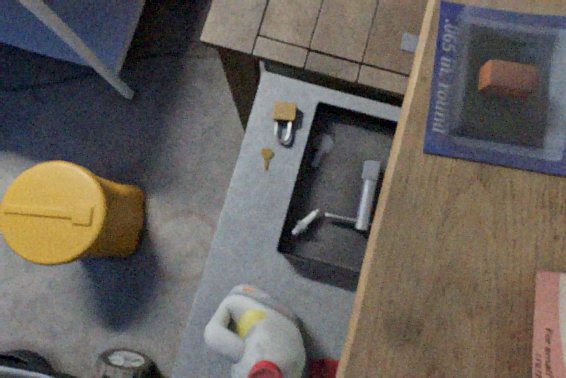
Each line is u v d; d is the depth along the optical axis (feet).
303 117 2.250
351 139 2.225
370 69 2.435
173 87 5.391
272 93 2.264
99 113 5.321
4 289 4.996
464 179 0.946
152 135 5.297
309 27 2.466
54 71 5.386
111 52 4.653
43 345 4.917
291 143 2.228
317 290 2.123
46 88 5.352
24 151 5.232
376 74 2.431
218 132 5.323
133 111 5.335
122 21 4.708
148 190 5.199
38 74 5.376
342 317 2.108
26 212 3.814
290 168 2.209
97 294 5.012
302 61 2.432
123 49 4.708
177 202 5.186
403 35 2.465
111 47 4.662
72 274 5.037
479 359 0.892
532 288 0.915
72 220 3.806
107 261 5.068
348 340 0.914
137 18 4.826
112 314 4.984
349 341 0.903
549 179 0.951
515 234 0.931
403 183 0.942
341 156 2.211
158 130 5.308
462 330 0.900
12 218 3.827
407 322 0.899
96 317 4.975
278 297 2.114
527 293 0.914
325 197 2.178
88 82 5.375
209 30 2.445
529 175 0.951
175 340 4.959
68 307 4.983
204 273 2.123
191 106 5.362
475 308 0.907
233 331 1.665
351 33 2.467
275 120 2.224
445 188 0.942
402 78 2.431
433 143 0.952
